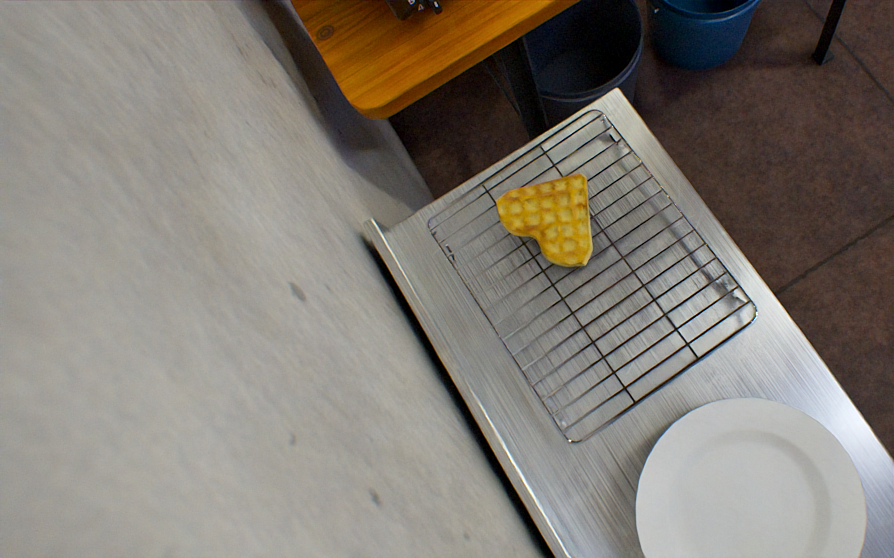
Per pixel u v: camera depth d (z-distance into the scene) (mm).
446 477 406
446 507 375
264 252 354
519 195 565
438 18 651
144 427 183
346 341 389
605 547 519
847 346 1275
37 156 215
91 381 175
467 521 393
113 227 227
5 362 158
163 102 339
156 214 263
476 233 593
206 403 219
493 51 661
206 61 460
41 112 233
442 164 1454
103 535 152
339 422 312
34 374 162
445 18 650
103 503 156
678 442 494
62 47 277
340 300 427
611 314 563
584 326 543
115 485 162
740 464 496
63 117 242
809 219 1342
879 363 1261
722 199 1371
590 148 602
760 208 1358
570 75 1470
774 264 1328
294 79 738
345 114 940
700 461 499
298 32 971
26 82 239
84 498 153
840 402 528
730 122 1410
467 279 584
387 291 556
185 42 437
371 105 635
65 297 185
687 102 1431
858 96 1395
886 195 1338
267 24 774
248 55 595
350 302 445
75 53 283
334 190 601
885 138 1367
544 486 535
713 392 540
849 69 1412
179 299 242
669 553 477
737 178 1378
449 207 582
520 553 453
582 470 535
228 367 247
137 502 165
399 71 641
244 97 505
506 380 559
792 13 1457
